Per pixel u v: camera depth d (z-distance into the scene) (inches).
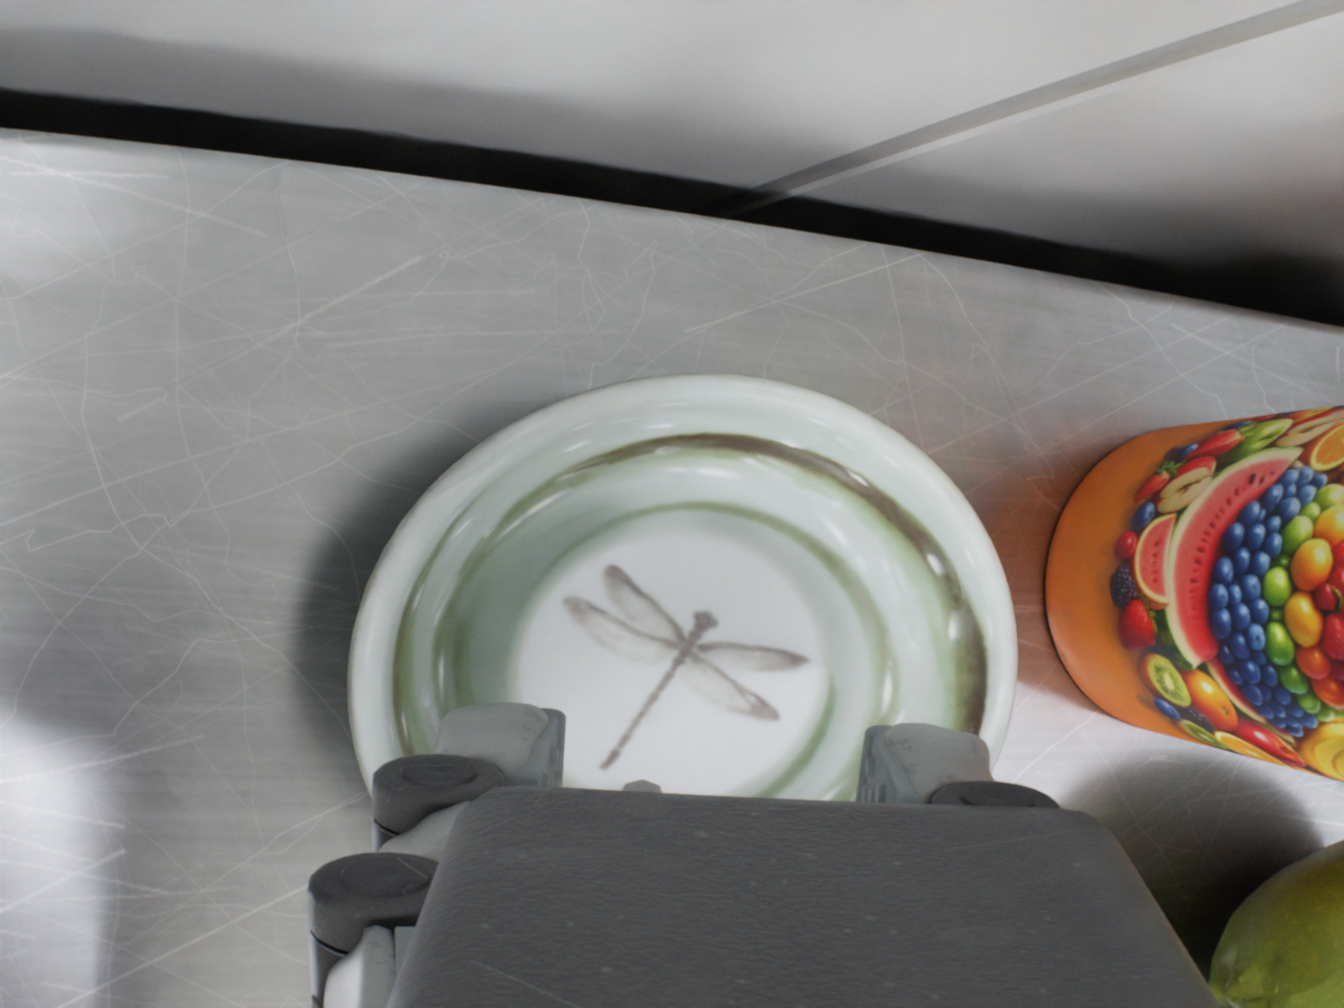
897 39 7.86
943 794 6.14
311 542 8.44
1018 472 10.23
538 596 8.58
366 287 8.55
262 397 8.33
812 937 2.39
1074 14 7.21
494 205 8.84
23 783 7.81
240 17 8.02
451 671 8.32
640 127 10.06
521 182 11.93
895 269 9.86
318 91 9.51
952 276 10.03
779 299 9.54
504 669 8.50
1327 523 7.97
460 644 8.35
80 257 7.94
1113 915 2.49
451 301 8.74
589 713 8.70
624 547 8.79
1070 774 10.41
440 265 8.72
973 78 8.44
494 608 8.45
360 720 7.63
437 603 8.19
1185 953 2.41
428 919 2.44
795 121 9.66
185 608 8.17
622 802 2.92
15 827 7.78
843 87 8.83
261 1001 8.28
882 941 2.38
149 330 8.09
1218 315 10.94
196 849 8.17
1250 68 7.72
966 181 10.91
